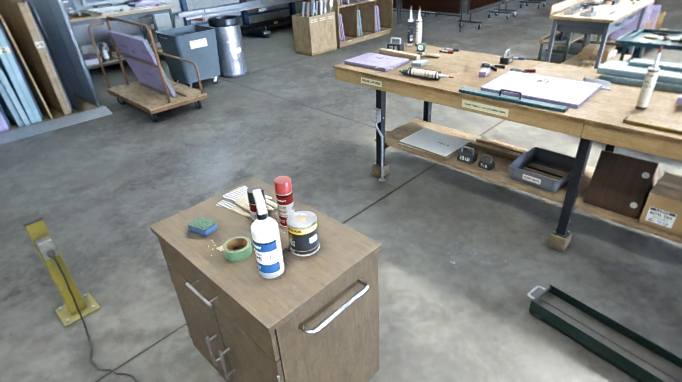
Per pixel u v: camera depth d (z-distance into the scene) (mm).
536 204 3150
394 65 3176
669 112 2215
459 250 2741
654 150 2051
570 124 2267
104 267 2762
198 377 2036
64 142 4549
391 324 2251
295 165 3862
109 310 2436
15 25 4985
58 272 2275
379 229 2972
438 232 2912
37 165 4098
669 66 2544
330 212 3182
